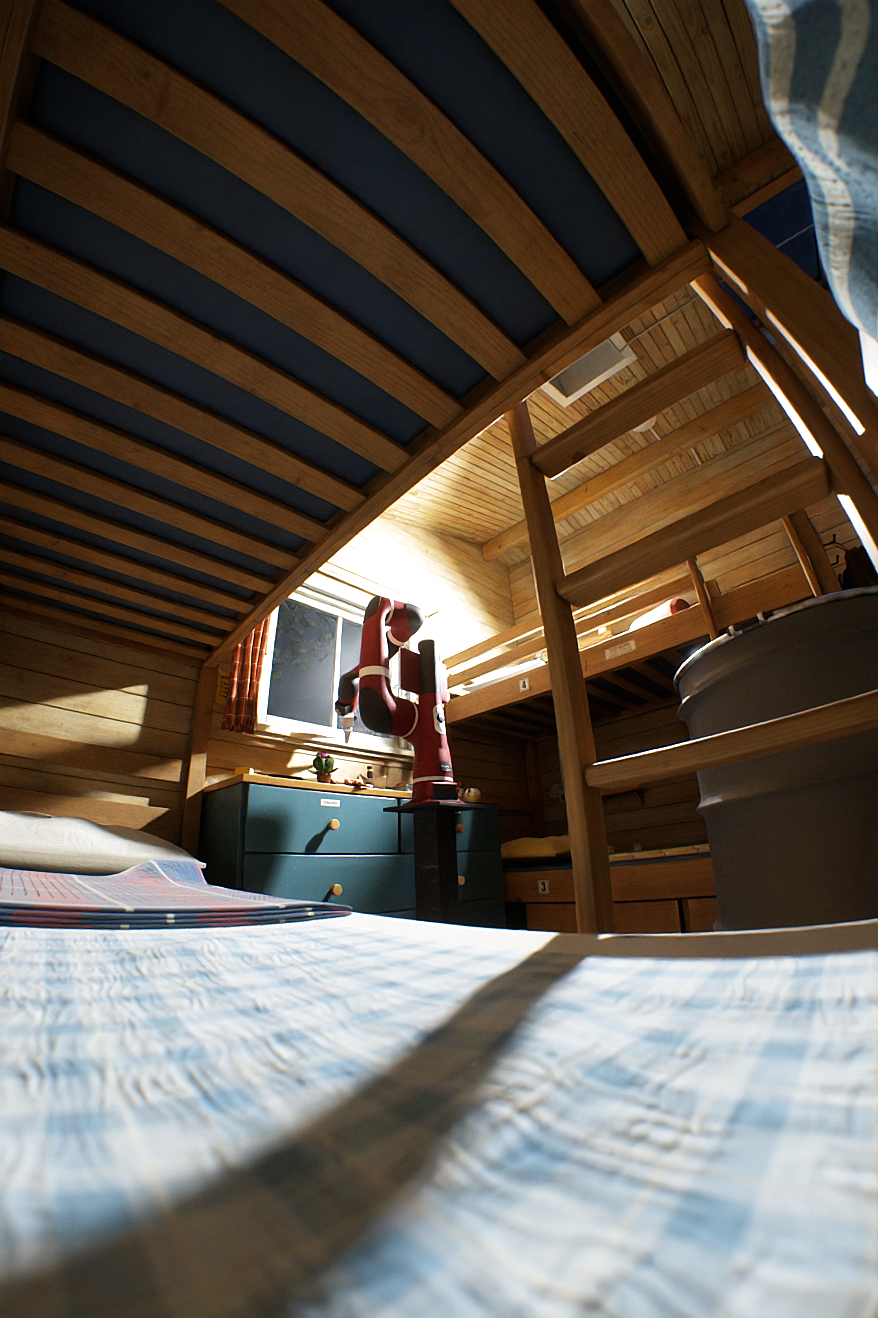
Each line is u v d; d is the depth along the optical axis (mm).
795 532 1440
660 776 501
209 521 1038
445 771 1491
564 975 235
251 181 422
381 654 1568
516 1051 135
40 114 293
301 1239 58
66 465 807
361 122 384
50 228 419
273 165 409
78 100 294
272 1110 107
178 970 254
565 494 3208
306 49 296
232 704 1704
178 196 430
